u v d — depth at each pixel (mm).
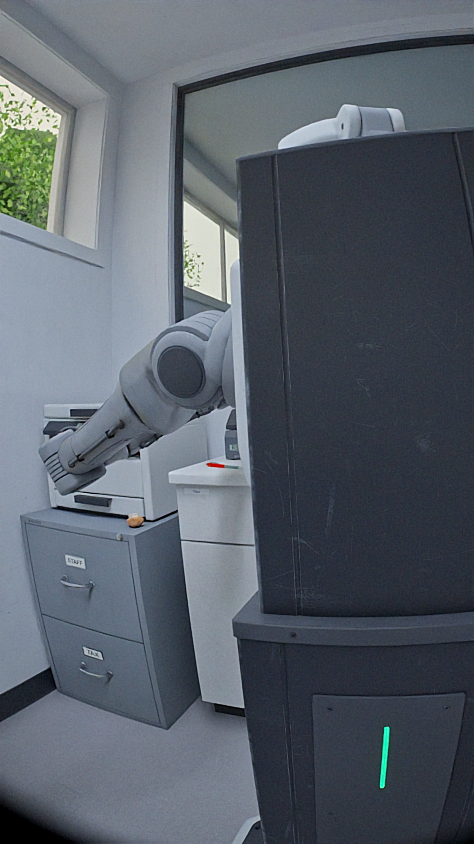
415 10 1713
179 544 1435
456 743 253
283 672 301
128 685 1183
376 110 536
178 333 563
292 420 334
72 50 1753
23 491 1418
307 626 299
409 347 317
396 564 304
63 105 1988
